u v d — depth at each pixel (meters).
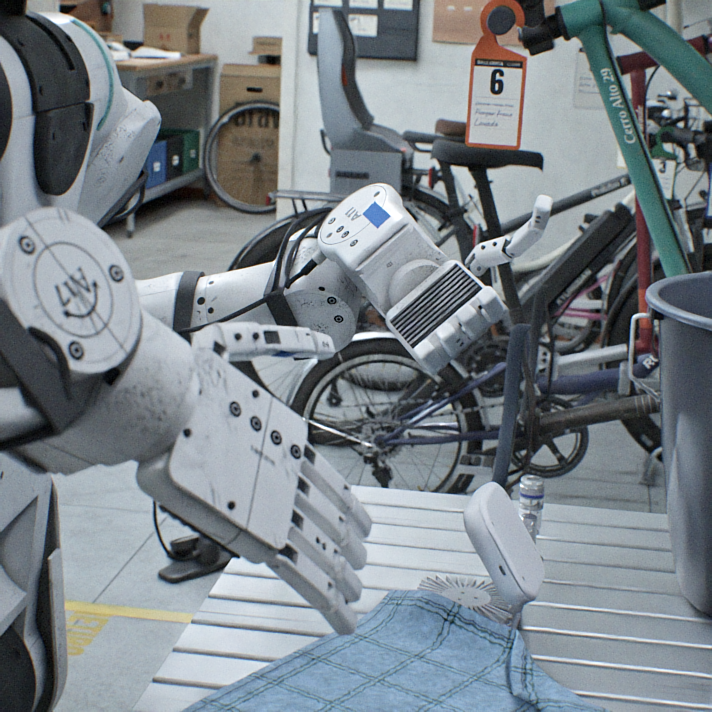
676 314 1.229
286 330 0.821
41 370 0.628
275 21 9.208
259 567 1.381
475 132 1.903
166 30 8.773
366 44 5.828
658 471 4.387
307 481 0.792
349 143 4.835
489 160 3.535
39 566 1.149
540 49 2.183
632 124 2.183
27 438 0.626
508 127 1.894
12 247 0.640
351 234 1.278
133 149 1.185
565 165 5.862
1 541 1.120
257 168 9.072
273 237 4.356
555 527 1.522
